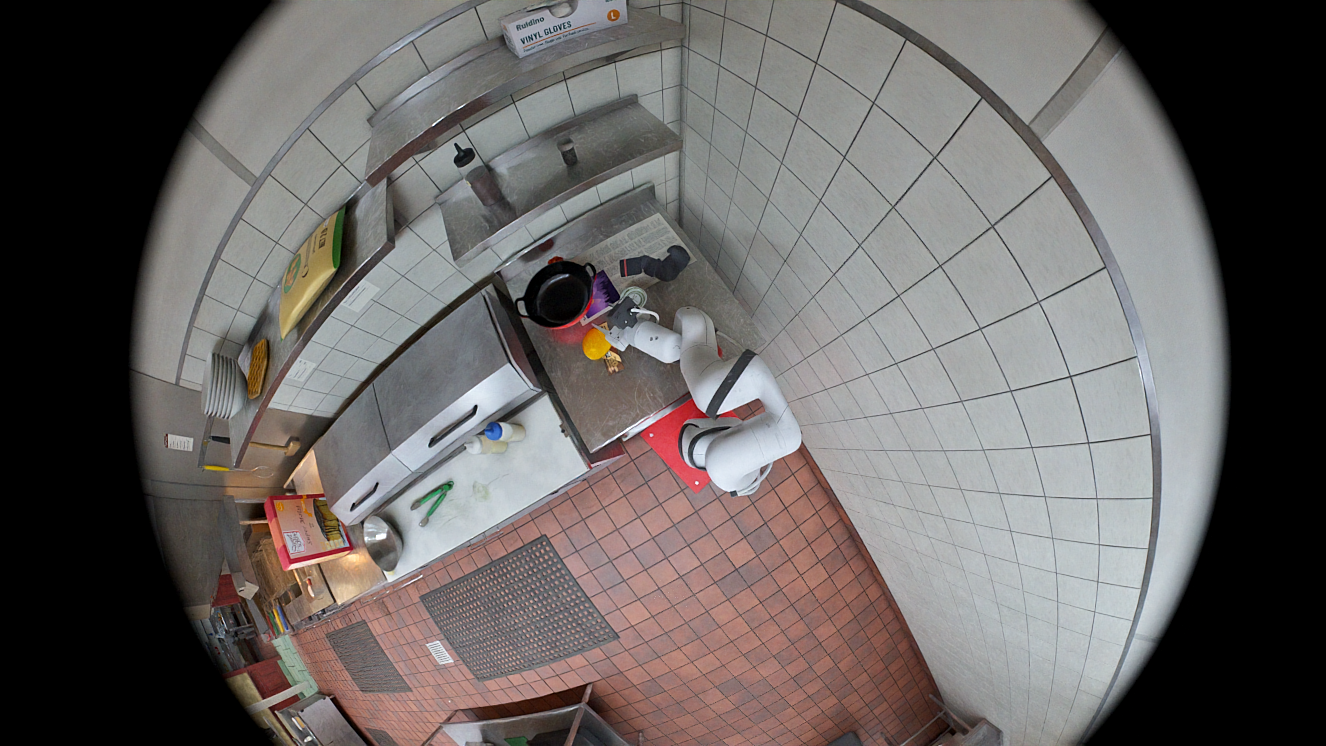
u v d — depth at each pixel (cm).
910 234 50.5
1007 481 48.9
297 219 35.4
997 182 27.4
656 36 40.4
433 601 156.8
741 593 168.2
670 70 72.1
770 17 38.5
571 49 37.4
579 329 108.1
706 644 159.6
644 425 166.3
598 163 71.0
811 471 185.5
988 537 59.1
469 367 85.6
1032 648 35.1
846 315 85.4
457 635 151.7
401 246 71.2
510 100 56.5
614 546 174.6
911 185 43.7
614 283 112.0
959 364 54.3
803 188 70.4
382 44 21.3
